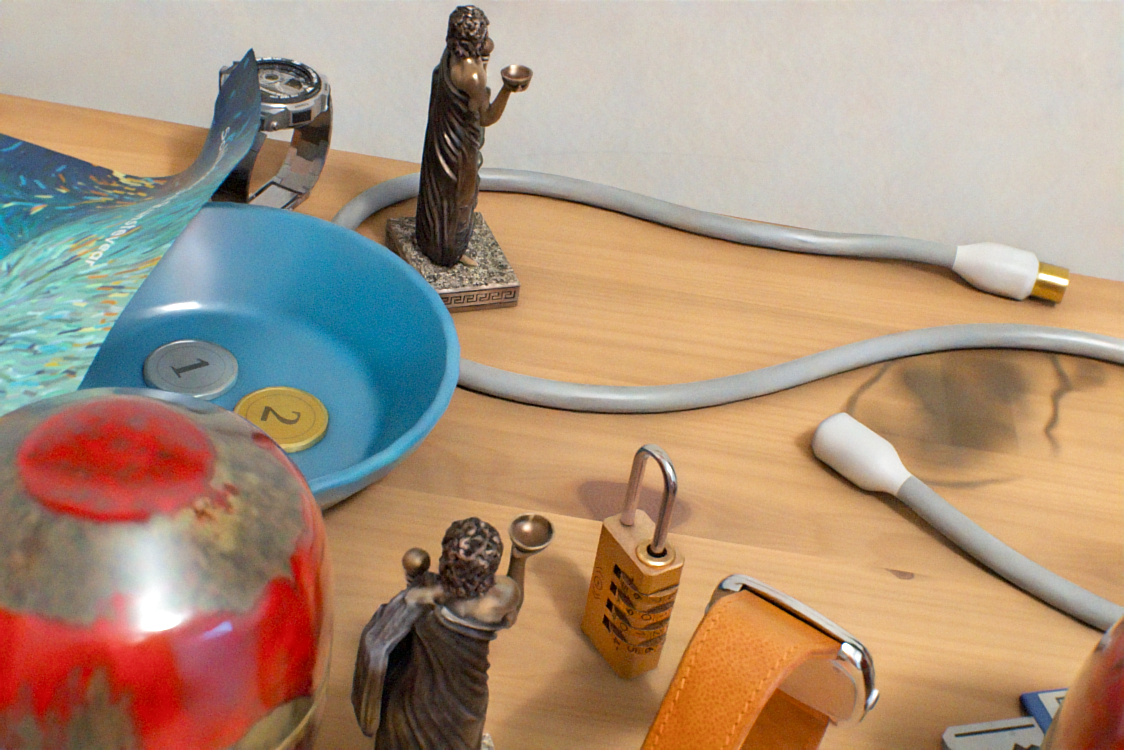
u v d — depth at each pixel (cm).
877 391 49.0
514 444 44.8
